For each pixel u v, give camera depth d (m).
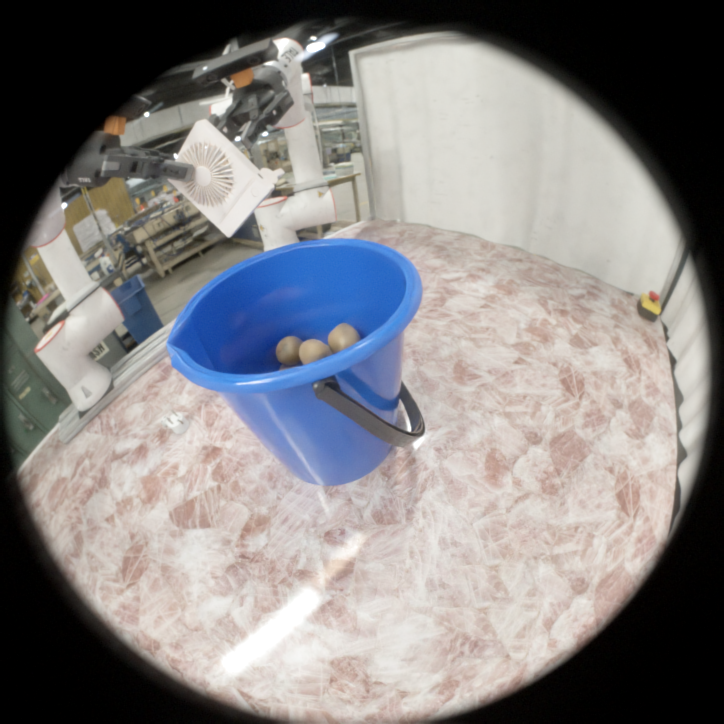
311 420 0.248
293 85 0.326
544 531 0.296
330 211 0.790
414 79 0.662
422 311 0.663
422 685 0.188
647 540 0.225
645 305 0.540
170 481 0.418
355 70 0.708
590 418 0.398
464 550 0.305
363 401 0.261
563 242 0.743
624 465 0.322
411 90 0.707
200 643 0.230
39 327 4.315
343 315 0.434
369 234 1.085
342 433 0.281
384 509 0.362
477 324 0.607
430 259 0.861
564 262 0.783
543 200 0.705
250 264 0.351
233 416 0.508
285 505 0.380
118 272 1.614
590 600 0.206
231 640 0.240
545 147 0.574
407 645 0.231
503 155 0.690
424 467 0.398
